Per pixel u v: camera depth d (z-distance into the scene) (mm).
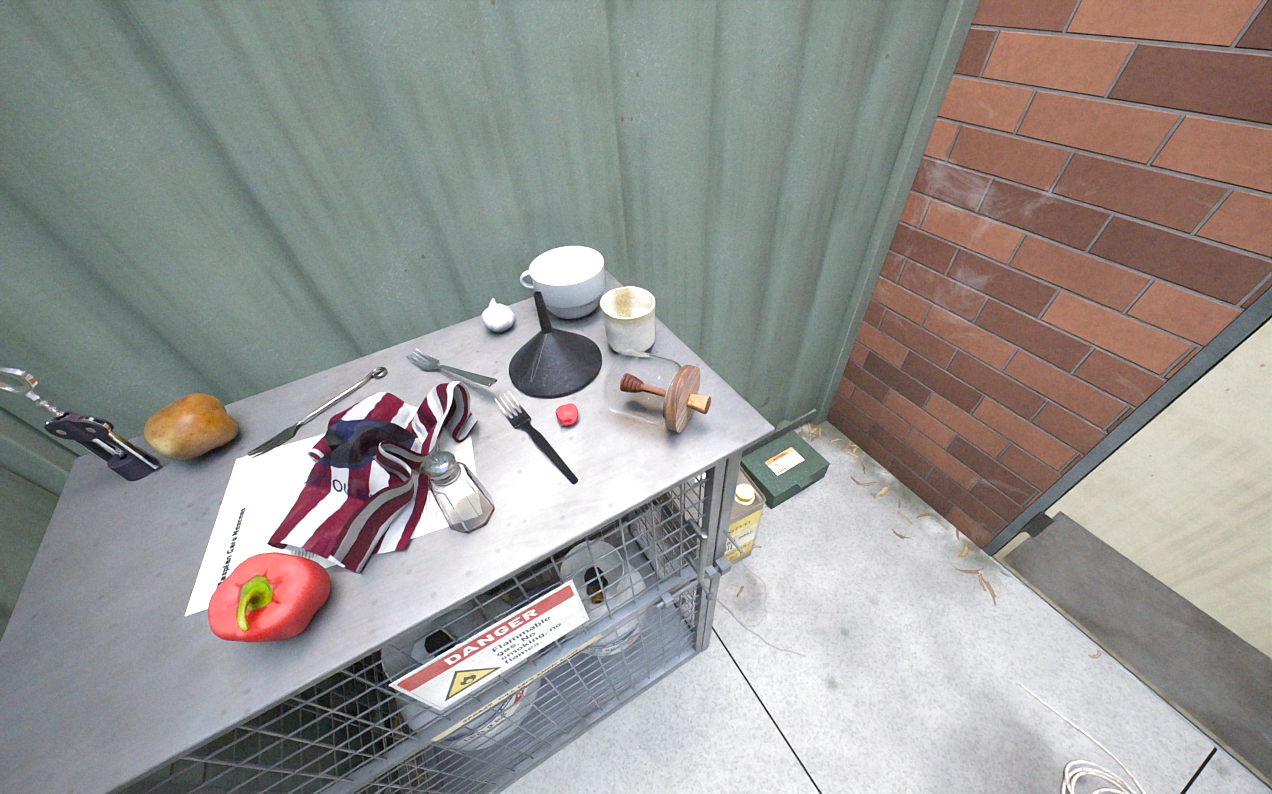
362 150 612
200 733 380
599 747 1180
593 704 1217
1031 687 1208
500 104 660
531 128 700
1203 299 827
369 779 673
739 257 1074
